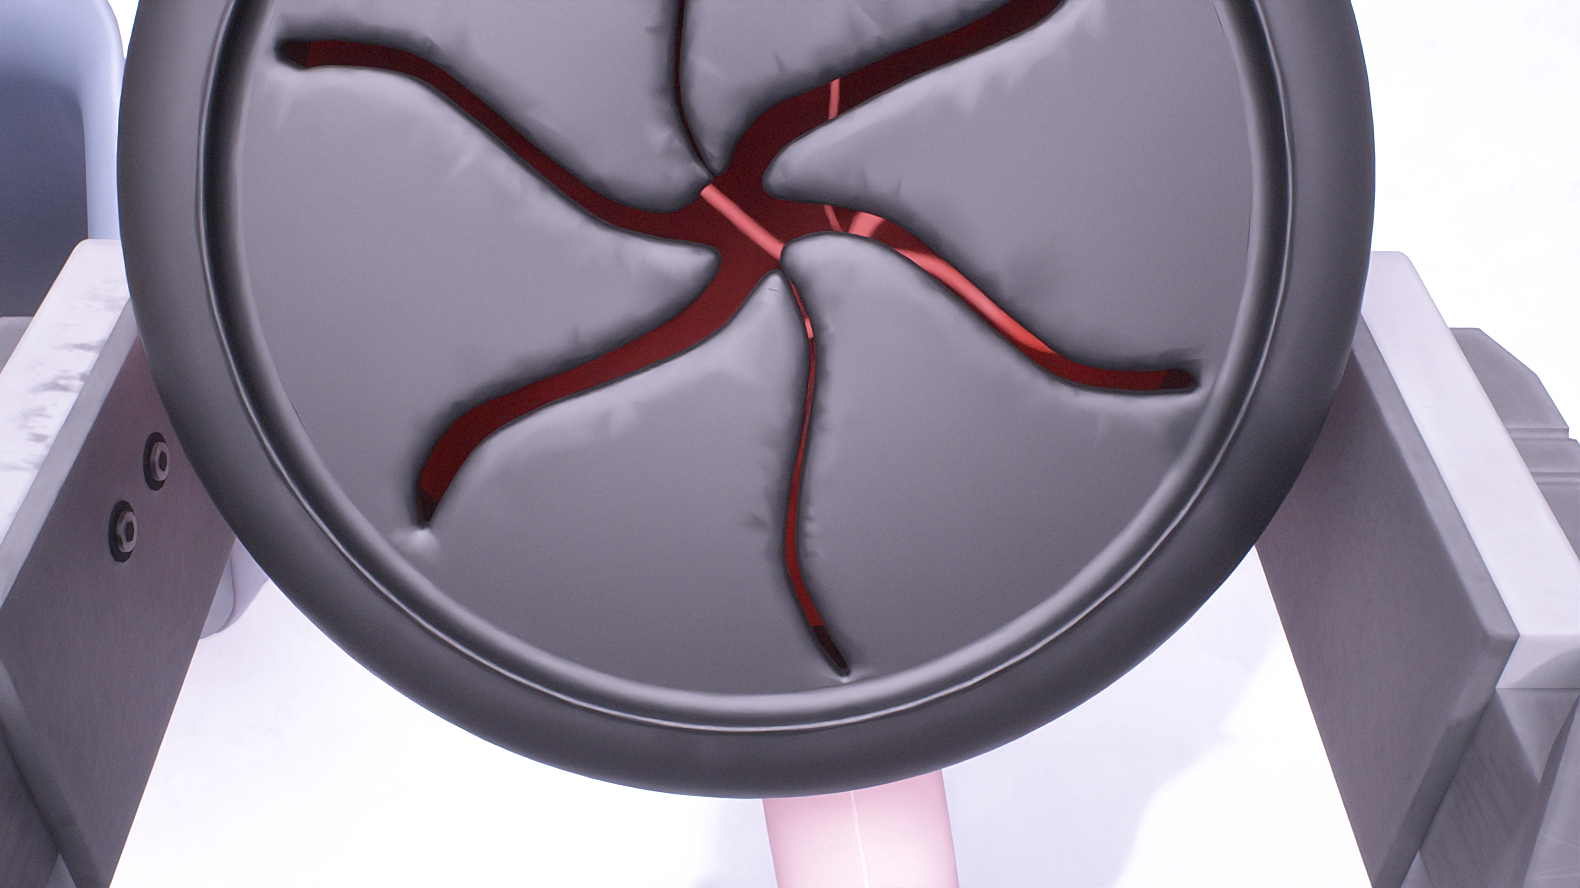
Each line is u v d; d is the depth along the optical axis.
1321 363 0.088
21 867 0.083
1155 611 0.091
